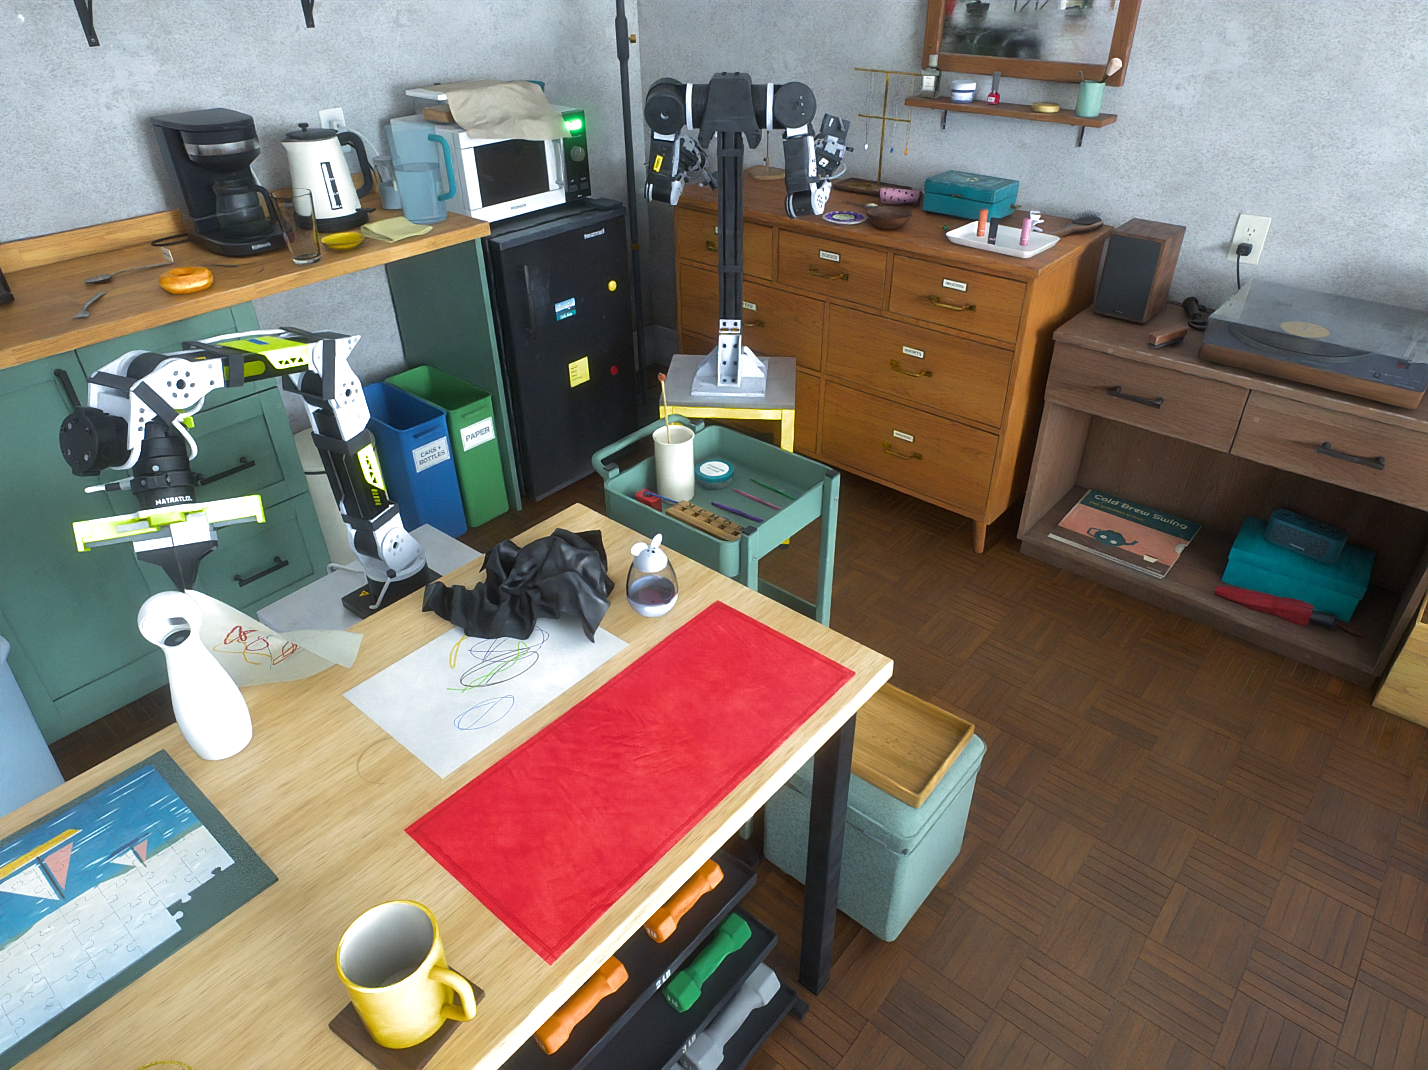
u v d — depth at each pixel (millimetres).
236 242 2095
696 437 1672
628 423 3068
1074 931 1664
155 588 2060
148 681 2192
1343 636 2205
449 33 2656
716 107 2140
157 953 848
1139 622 2393
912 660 2278
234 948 856
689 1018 1373
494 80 2575
